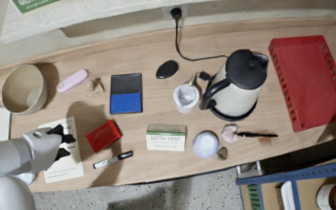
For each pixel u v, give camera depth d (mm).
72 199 1647
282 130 813
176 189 1652
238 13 847
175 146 796
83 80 883
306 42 897
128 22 813
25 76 845
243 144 806
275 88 861
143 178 786
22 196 342
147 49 925
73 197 1651
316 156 1311
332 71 843
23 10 443
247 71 641
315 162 1160
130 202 1634
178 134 759
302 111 826
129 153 794
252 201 1442
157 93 870
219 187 1644
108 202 1637
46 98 827
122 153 801
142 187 1664
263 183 1147
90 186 781
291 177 799
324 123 808
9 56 833
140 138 825
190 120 838
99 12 458
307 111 825
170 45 926
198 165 792
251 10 835
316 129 808
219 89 651
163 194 1645
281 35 929
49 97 883
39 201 1642
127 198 1643
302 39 873
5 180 336
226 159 794
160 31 877
